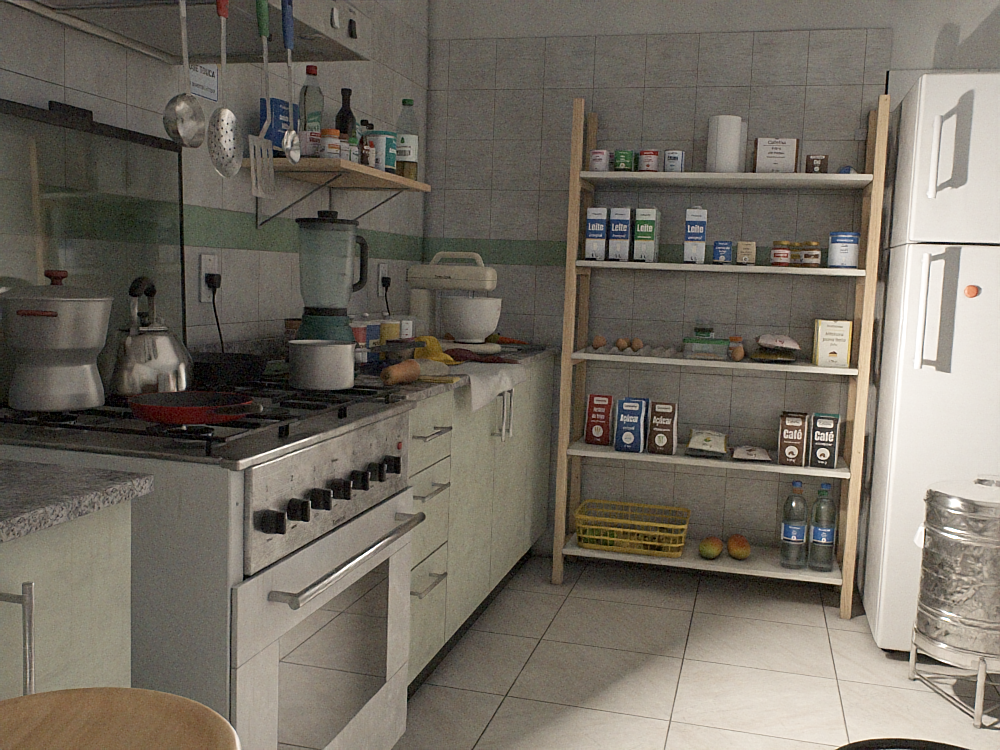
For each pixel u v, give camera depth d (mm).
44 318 1587
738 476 3835
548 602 3495
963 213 2885
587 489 4000
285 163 2577
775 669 2963
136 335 1835
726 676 2897
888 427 3124
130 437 1653
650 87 3793
